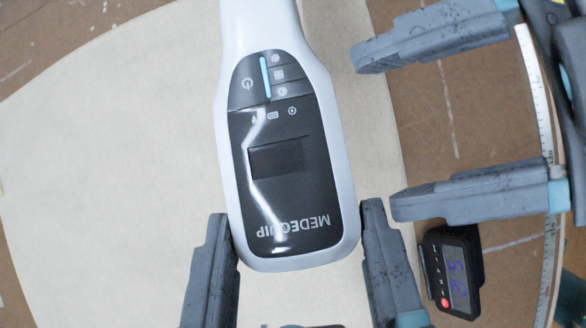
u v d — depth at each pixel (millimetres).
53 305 435
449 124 372
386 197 383
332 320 403
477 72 362
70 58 387
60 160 403
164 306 415
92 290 422
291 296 402
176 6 373
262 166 171
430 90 369
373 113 374
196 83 382
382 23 364
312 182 166
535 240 379
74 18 381
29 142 405
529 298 387
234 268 174
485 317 394
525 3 80
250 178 170
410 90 370
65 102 394
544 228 376
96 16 380
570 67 61
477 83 364
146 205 401
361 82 372
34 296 438
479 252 382
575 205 83
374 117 375
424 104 371
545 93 357
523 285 386
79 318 431
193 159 391
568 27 58
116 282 416
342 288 398
